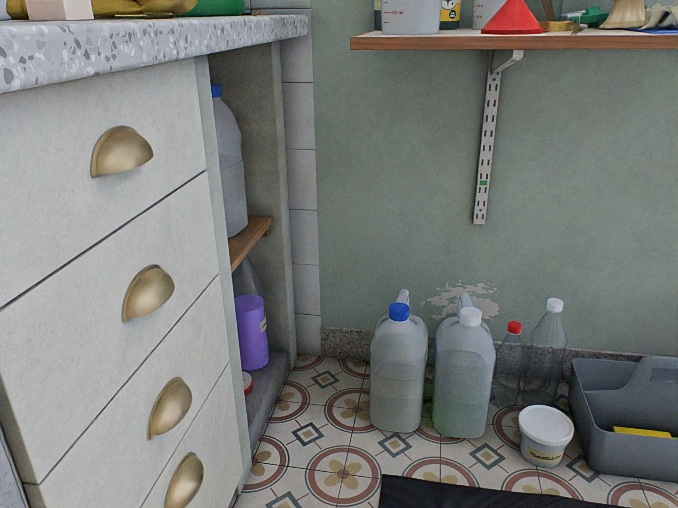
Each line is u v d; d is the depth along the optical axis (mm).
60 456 493
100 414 552
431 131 1180
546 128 1134
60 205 472
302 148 1250
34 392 455
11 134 413
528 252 1254
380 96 1169
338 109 1197
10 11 686
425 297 1353
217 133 1186
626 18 890
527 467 1116
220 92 1044
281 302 1340
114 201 553
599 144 1128
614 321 1287
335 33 1132
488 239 1259
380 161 1229
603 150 1131
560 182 1175
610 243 1211
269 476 1105
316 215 1314
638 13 888
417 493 1054
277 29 904
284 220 1260
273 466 1129
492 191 1210
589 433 1097
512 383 1367
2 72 340
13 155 416
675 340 1279
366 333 1425
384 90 1162
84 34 416
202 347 797
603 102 1093
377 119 1190
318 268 1375
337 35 1133
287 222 1288
